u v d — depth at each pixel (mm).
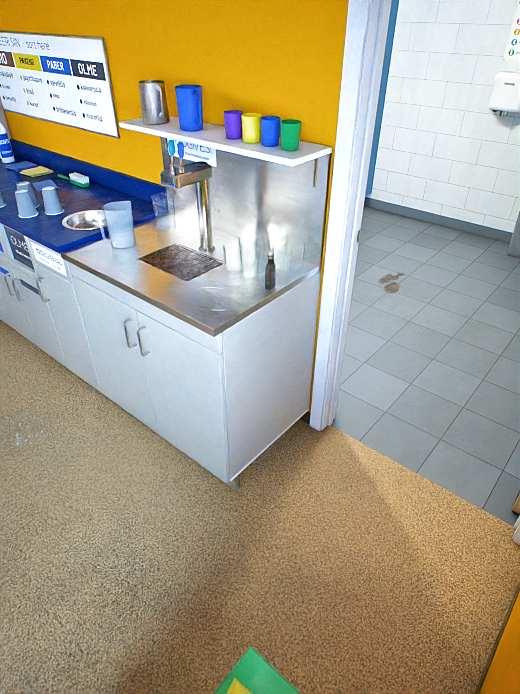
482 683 1431
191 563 1818
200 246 1972
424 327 3134
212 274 1805
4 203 2351
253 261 1896
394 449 2281
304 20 1489
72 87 2392
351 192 1674
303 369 2125
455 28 3752
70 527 1941
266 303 1680
